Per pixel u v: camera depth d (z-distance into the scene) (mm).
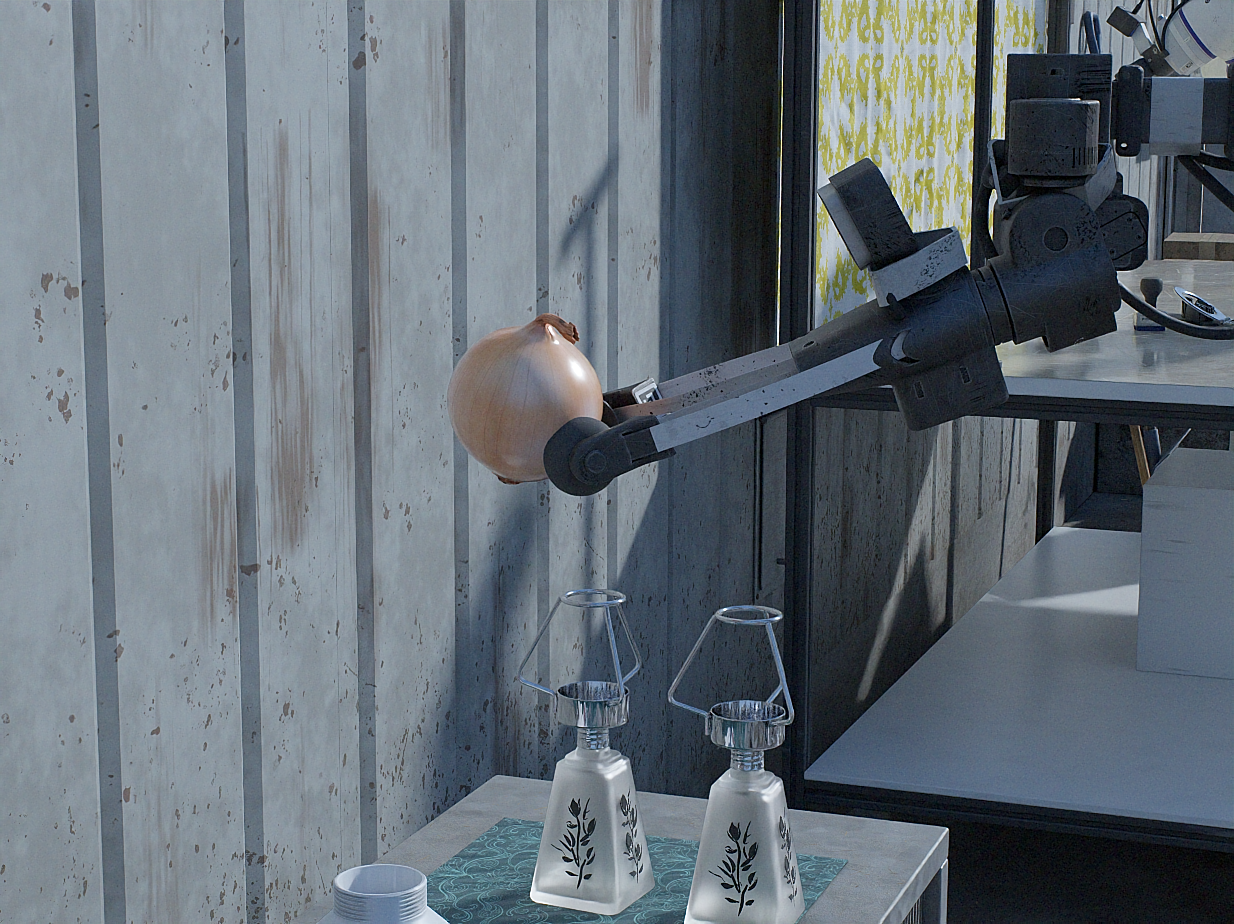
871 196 1143
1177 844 3118
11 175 1700
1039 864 3592
